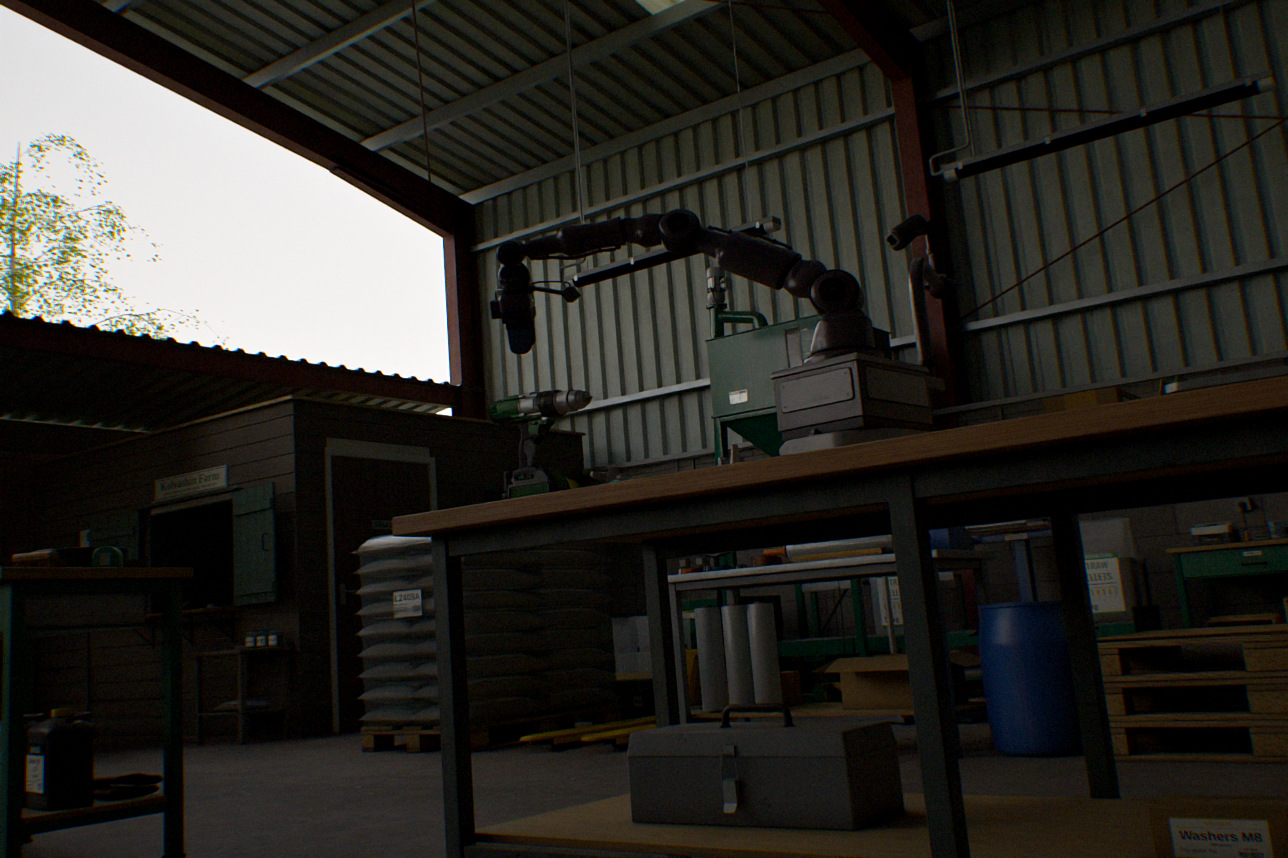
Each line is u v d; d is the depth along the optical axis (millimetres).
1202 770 3806
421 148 11622
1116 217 8414
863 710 4853
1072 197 8651
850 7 8568
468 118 11022
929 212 8950
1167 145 8259
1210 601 7432
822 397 1928
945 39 9345
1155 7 8415
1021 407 8366
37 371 9462
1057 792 3556
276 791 4928
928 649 1687
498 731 6729
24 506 10232
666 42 9863
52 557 3294
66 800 3261
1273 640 3896
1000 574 8329
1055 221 8671
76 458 10038
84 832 4081
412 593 6440
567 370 11325
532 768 5158
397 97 10734
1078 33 8722
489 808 4013
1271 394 1416
